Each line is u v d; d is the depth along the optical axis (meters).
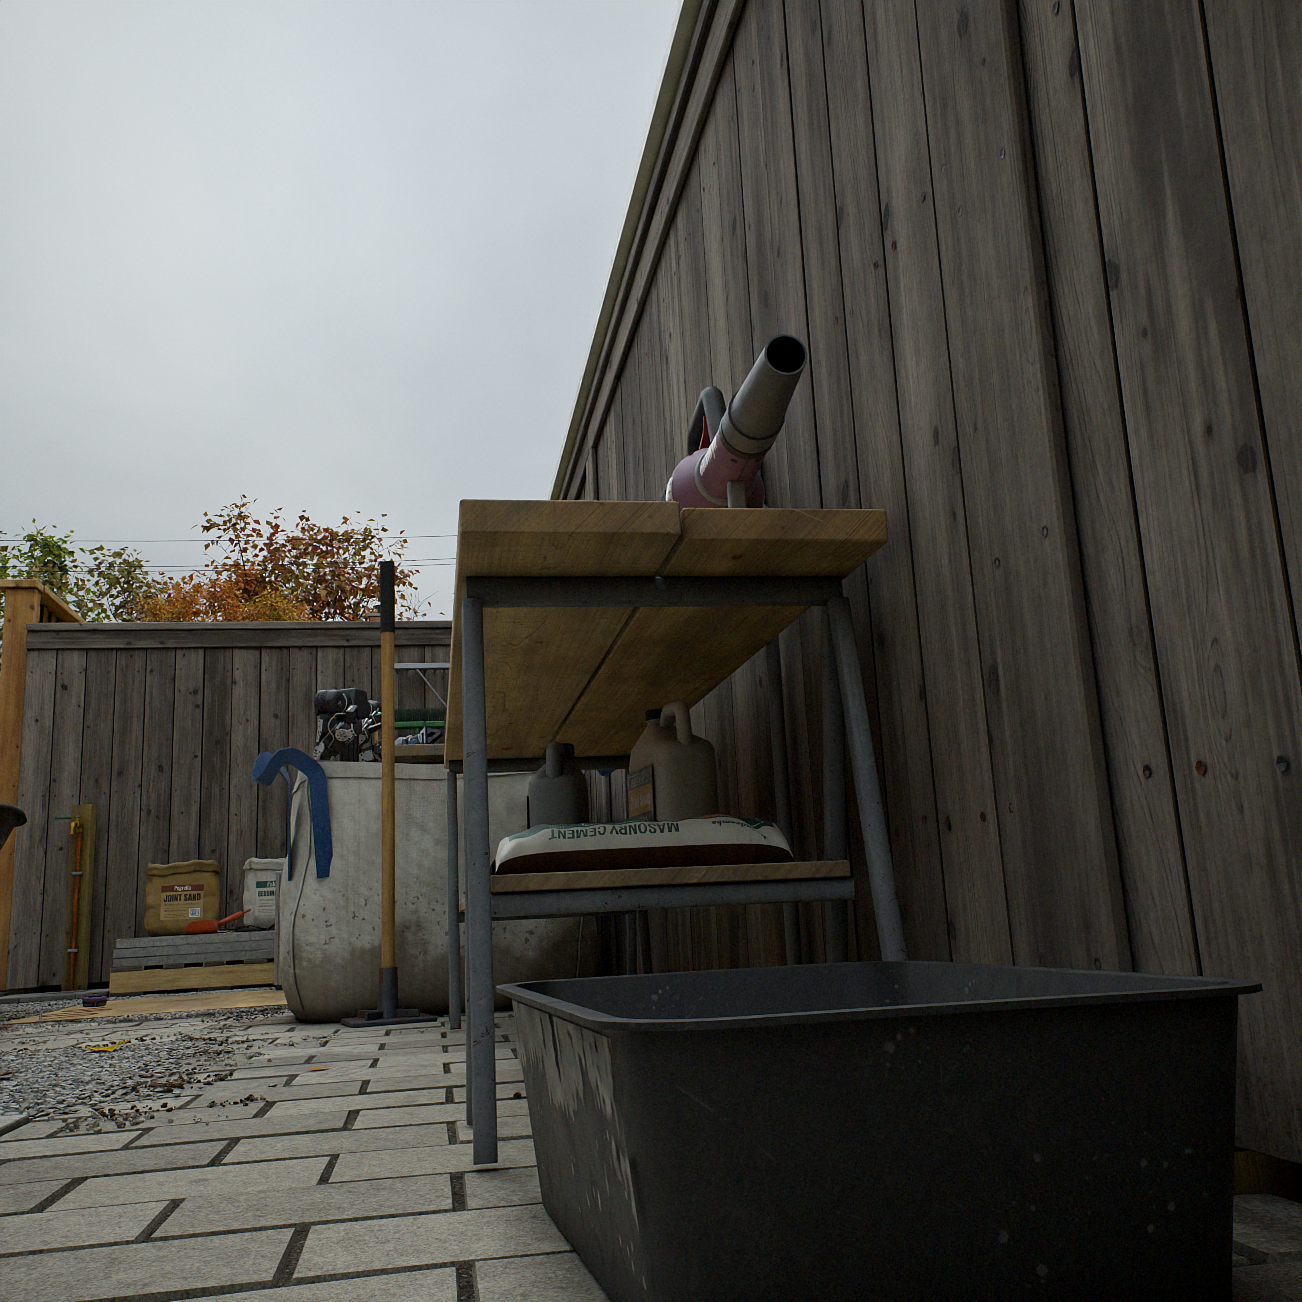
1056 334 1.051
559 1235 0.906
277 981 5.054
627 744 2.821
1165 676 0.901
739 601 1.448
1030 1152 0.639
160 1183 1.195
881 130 1.449
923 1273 0.619
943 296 1.279
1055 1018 0.649
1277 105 0.785
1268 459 0.795
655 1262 0.620
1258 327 0.801
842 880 1.397
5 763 6.168
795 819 1.816
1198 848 0.866
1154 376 0.912
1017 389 1.081
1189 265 0.871
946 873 1.287
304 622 6.428
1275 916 0.791
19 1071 2.269
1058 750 1.017
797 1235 0.606
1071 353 1.027
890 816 1.439
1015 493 1.086
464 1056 2.161
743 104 2.070
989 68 1.133
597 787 3.987
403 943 3.192
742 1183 0.602
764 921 1.991
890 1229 0.617
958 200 1.198
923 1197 0.623
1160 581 0.906
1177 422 0.885
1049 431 1.029
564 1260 0.838
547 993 1.070
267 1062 2.247
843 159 1.579
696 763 1.871
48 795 6.076
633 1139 0.629
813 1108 0.613
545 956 3.258
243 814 6.207
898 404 1.406
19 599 6.344
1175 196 0.887
